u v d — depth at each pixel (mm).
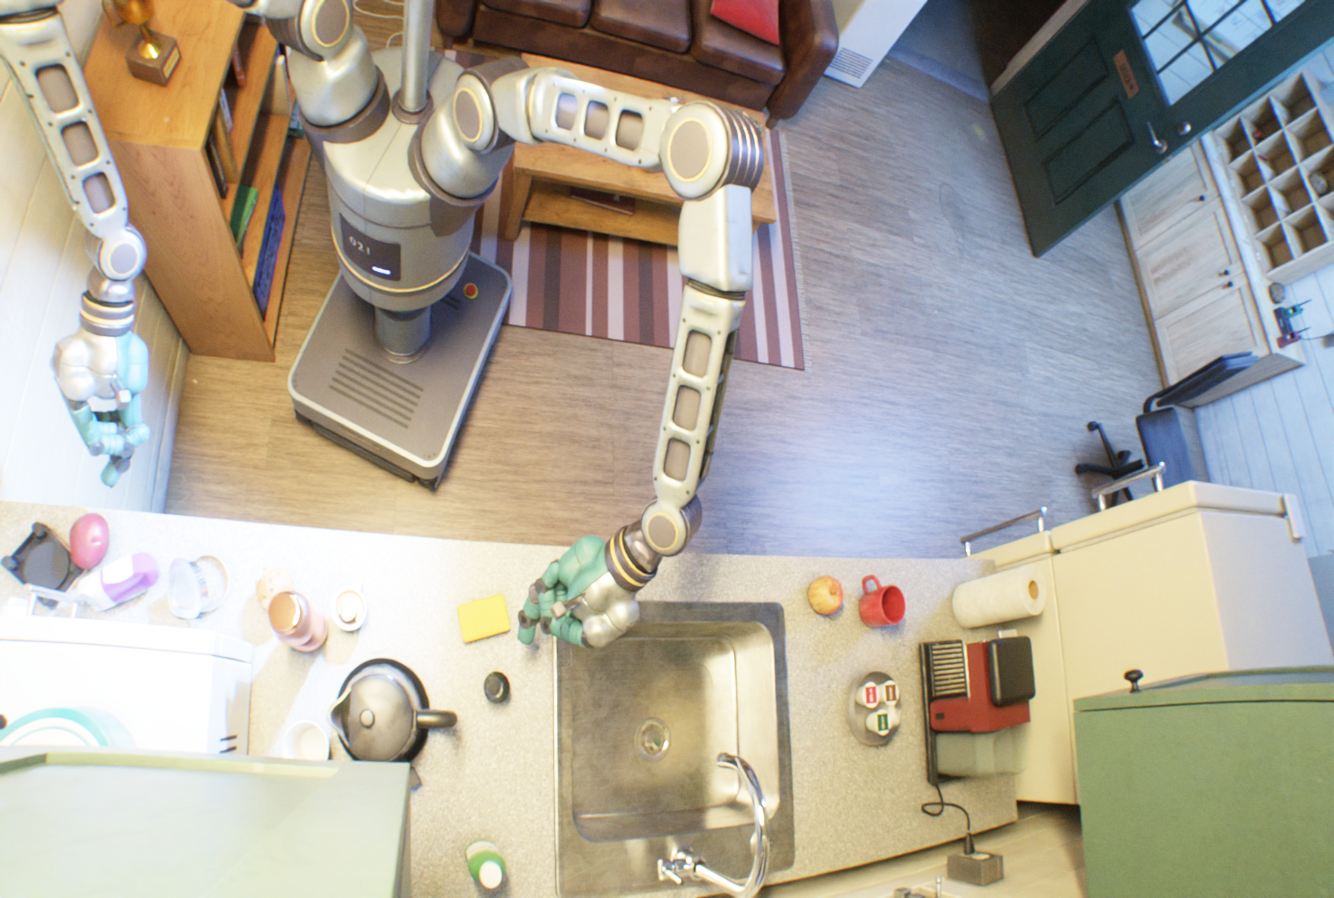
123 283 868
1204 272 3702
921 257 3338
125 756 517
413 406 1947
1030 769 1608
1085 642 1495
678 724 1518
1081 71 3344
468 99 1046
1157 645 1304
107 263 828
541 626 1076
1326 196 3160
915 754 1524
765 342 2811
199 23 1262
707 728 1539
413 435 1926
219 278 1619
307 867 242
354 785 483
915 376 3090
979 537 1933
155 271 1552
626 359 2563
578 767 1414
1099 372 3726
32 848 256
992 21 4465
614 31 2561
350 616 1139
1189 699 831
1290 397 3500
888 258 3239
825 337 2946
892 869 1406
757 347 2789
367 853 277
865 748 1481
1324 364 3332
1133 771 900
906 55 3833
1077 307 3811
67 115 707
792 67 2792
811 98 3369
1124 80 3076
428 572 1252
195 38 1250
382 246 1313
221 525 1129
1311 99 3411
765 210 2435
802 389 2823
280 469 2013
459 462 2236
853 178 3308
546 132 977
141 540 1065
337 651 1153
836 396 2880
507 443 2314
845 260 3122
